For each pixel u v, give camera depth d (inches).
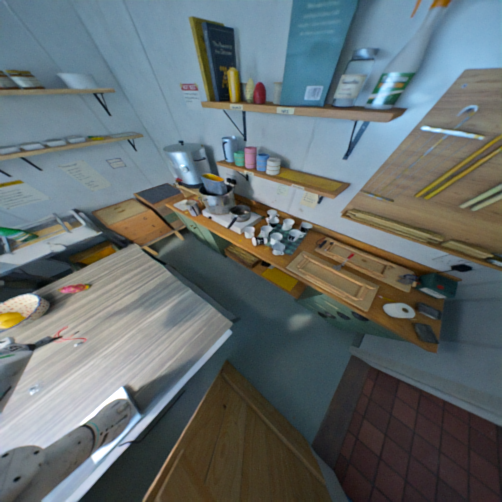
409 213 25.14
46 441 21.02
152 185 68.73
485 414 22.18
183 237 86.35
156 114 44.34
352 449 36.09
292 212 43.07
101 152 50.19
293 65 16.32
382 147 21.19
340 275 31.78
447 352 28.16
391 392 42.66
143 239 65.46
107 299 34.92
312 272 32.49
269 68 21.64
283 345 50.45
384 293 29.83
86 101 41.46
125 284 37.53
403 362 33.05
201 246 81.48
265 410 34.69
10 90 30.43
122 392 23.95
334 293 29.26
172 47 27.12
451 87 14.50
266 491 19.06
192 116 36.94
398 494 32.07
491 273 25.56
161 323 31.35
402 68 13.44
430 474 33.70
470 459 35.01
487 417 22.66
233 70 20.53
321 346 50.20
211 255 77.16
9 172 40.50
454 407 40.63
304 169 30.64
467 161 17.03
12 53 31.32
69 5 32.05
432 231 25.23
